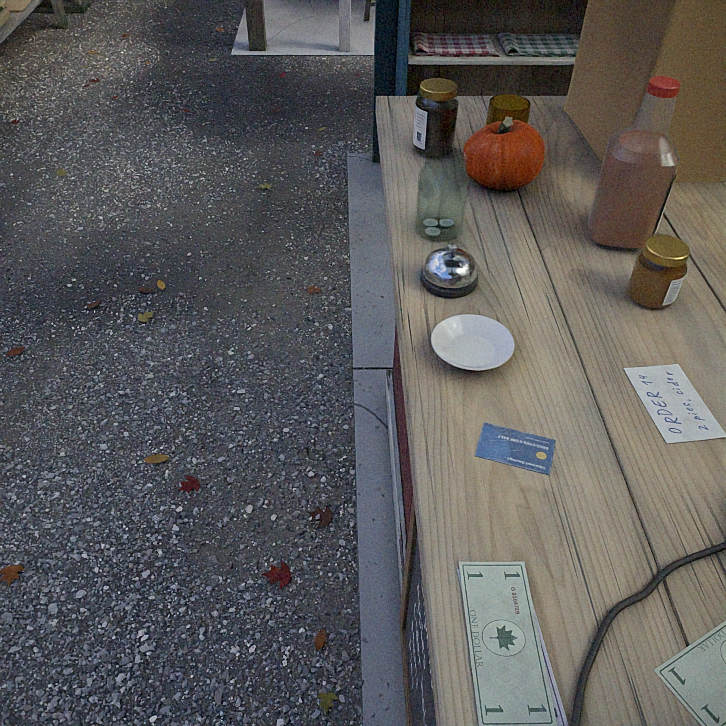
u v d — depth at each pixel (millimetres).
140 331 2336
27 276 2556
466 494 756
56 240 2727
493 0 2721
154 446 1980
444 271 985
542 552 706
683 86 1143
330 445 1990
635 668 622
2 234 2753
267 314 2416
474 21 2773
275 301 2469
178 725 1446
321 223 2841
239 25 4534
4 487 1874
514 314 980
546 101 1508
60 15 4385
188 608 1632
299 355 2267
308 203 2952
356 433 2020
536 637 639
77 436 2007
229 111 3601
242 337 2327
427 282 1010
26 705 1465
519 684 609
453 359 899
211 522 1801
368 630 1592
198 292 2500
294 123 3508
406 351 921
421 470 779
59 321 2374
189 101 3683
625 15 1182
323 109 3633
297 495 1868
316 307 2445
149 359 2244
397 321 999
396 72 2877
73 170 3128
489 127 1204
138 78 3897
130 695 1488
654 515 740
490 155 1167
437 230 1121
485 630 644
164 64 4046
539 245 1106
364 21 4621
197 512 1824
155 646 1562
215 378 2185
